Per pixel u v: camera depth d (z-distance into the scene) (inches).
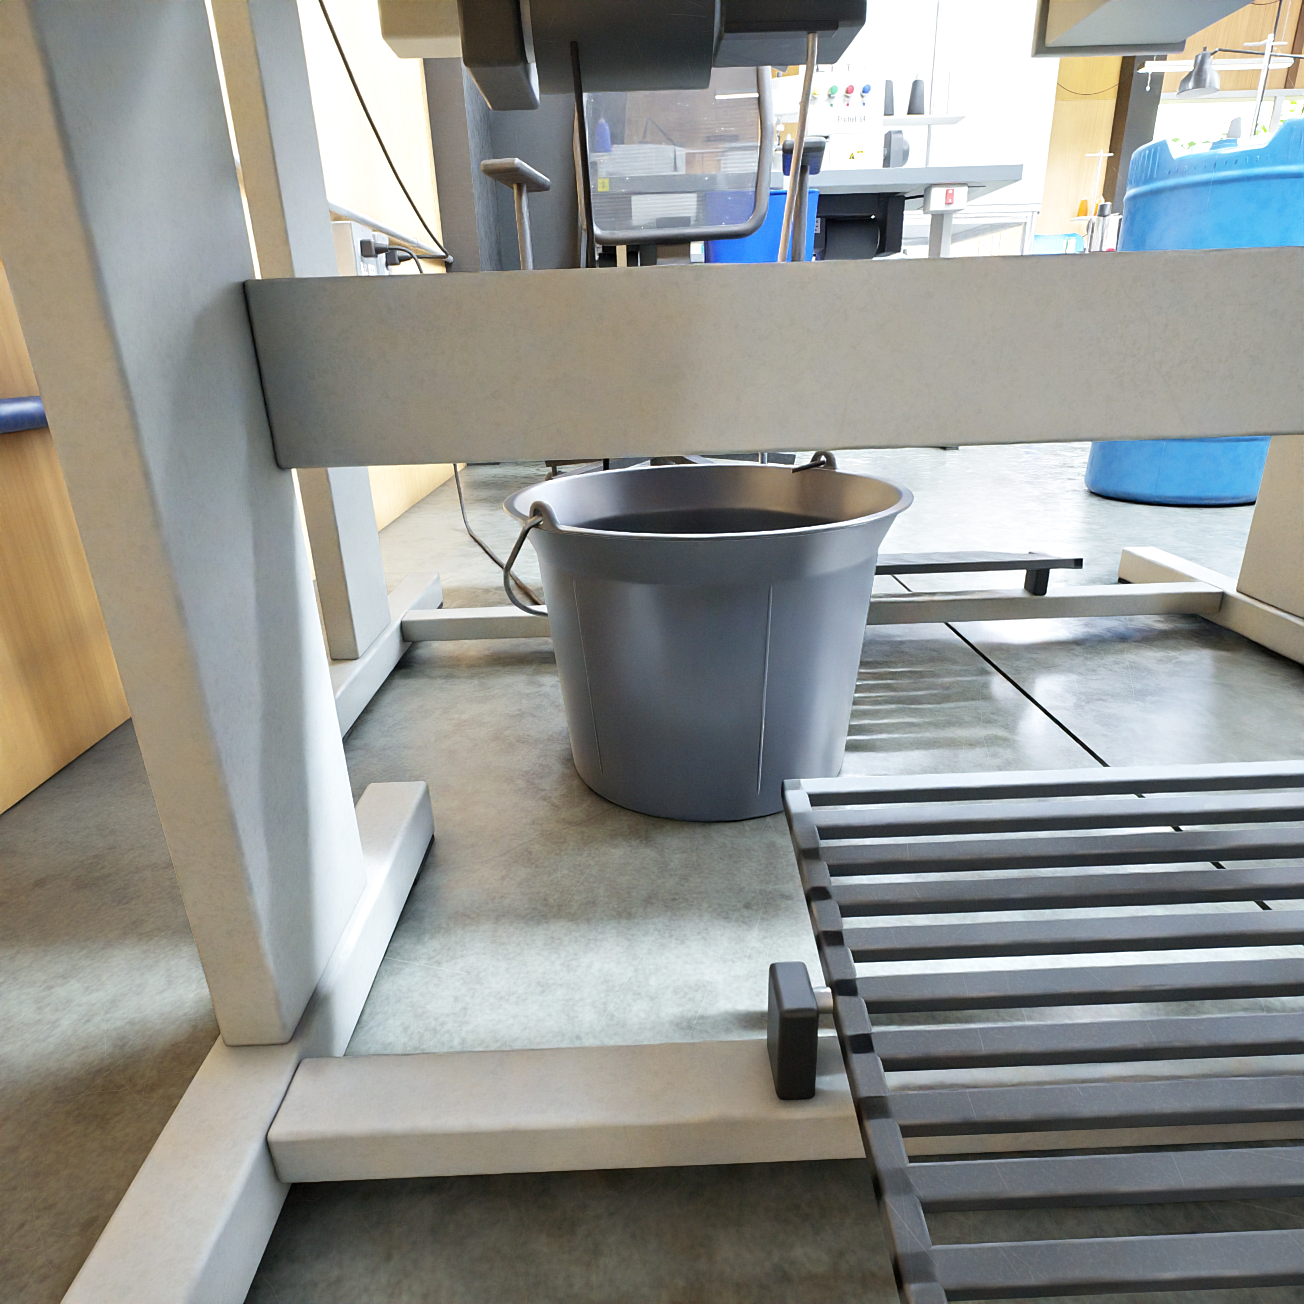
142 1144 14.91
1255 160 55.29
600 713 24.06
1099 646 36.71
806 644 22.35
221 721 12.51
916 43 146.58
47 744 27.99
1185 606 37.65
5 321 26.81
